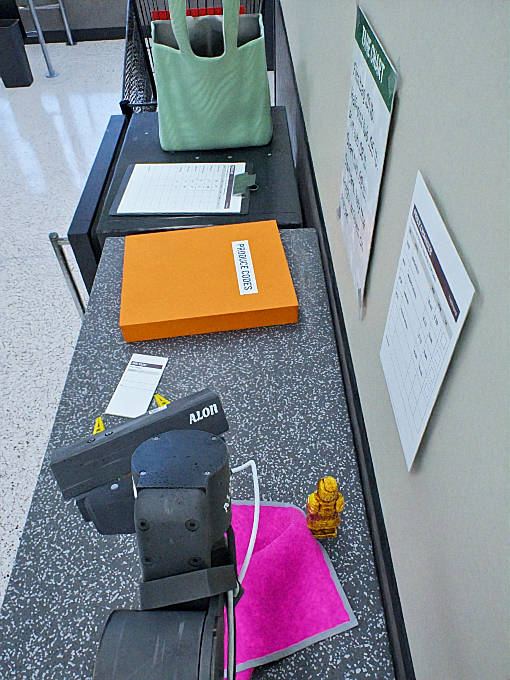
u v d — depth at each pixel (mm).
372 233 575
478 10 304
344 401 782
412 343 440
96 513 393
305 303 931
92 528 665
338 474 701
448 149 359
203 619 266
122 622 265
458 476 366
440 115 371
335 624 576
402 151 469
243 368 835
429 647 450
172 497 277
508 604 297
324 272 1023
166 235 1014
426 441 435
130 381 823
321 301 933
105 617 593
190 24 1337
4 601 610
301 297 942
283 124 1459
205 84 1198
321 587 601
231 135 1333
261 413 774
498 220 290
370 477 658
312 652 560
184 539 276
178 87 1235
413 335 436
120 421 776
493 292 299
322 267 998
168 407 387
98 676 245
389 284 535
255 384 812
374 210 557
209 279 919
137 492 285
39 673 558
